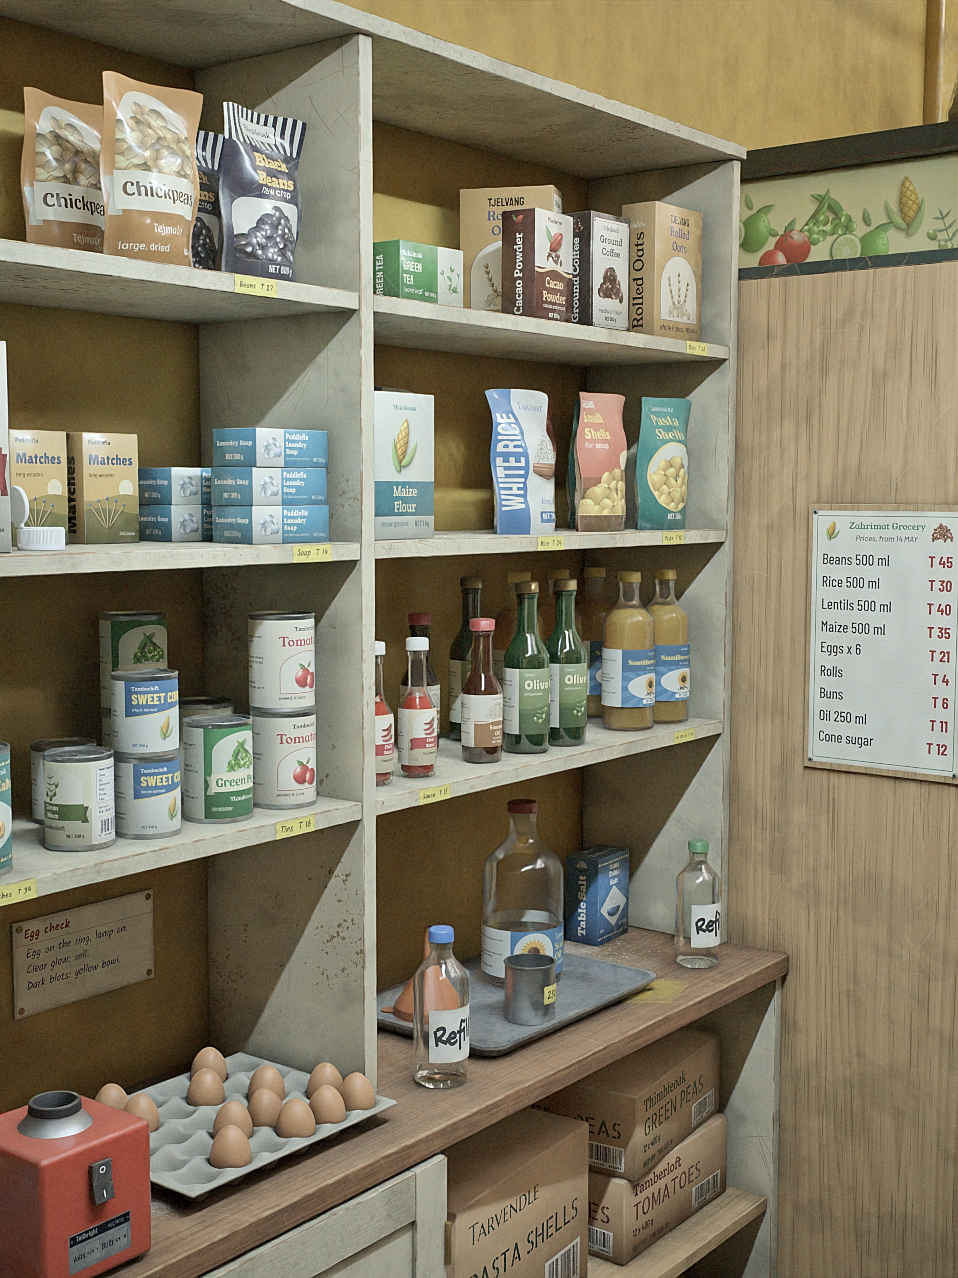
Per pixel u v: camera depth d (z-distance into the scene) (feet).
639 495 7.841
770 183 9.045
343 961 6.140
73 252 4.826
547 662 7.125
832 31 10.576
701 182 8.029
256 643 5.846
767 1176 8.229
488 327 6.459
